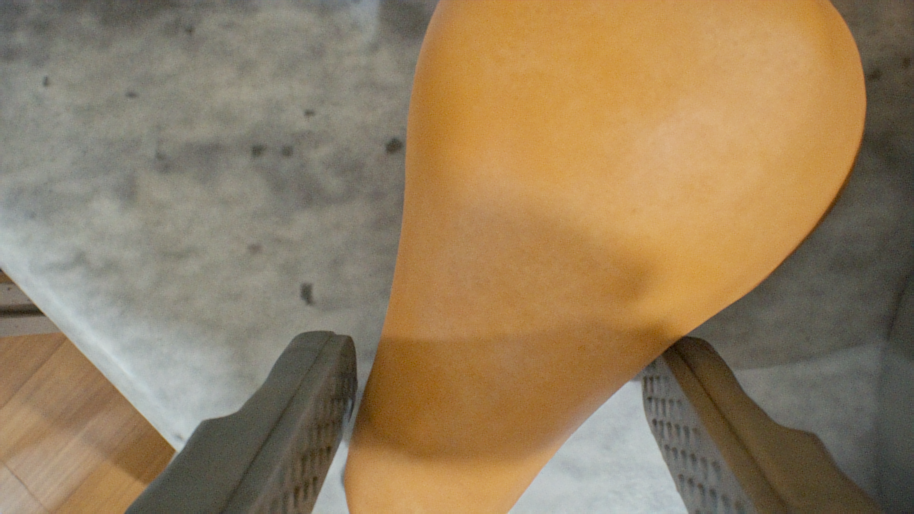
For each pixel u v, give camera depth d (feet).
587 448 0.443
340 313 0.462
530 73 0.253
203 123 0.479
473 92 0.269
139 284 0.473
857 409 0.432
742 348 0.440
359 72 0.472
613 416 0.444
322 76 0.474
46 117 0.488
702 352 0.365
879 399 0.432
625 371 0.321
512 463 0.337
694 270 0.270
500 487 0.346
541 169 0.258
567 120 0.248
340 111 0.472
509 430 0.322
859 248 0.439
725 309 0.443
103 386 3.569
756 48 0.235
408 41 0.471
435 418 0.325
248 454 0.269
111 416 3.555
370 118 0.470
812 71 0.245
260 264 0.469
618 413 0.443
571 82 0.246
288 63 0.477
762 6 0.240
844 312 0.437
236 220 0.472
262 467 0.263
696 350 0.367
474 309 0.298
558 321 0.287
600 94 0.243
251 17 0.481
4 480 3.576
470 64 0.270
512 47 0.258
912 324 0.398
